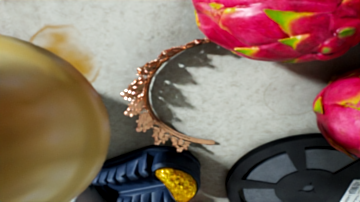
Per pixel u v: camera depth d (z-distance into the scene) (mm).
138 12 242
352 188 329
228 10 158
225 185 348
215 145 316
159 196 323
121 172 300
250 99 283
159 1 236
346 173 318
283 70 266
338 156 307
